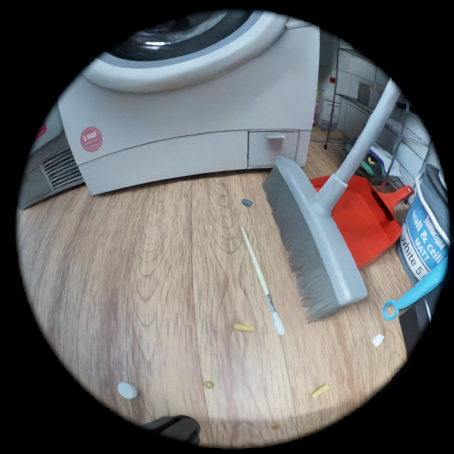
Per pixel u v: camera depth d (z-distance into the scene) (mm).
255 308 284
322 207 277
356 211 405
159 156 417
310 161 547
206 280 317
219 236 374
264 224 390
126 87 243
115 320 263
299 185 322
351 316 259
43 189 459
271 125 396
